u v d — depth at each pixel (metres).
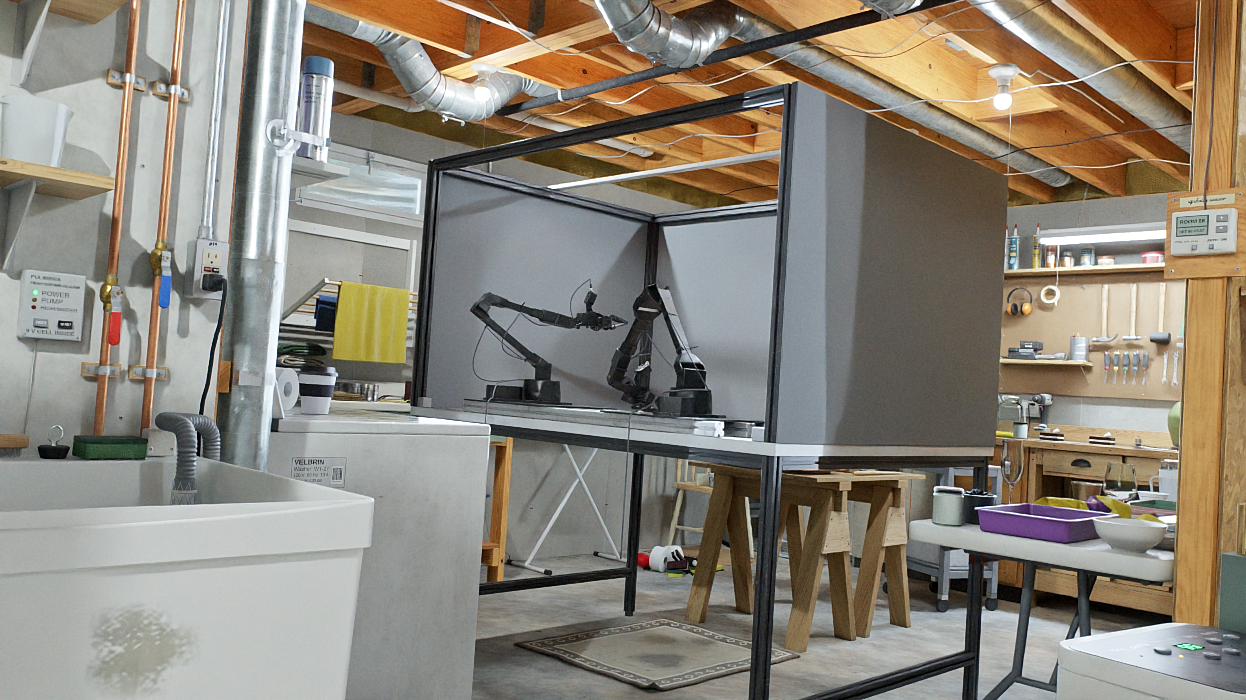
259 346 1.901
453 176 3.823
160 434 1.652
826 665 3.863
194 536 1.128
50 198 1.623
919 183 2.983
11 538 1.001
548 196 4.116
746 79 4.555
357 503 1.273
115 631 1.078
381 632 2.270
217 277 1.729
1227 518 2.001
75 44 1.646
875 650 4.152
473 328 3.906
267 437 1.928
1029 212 6.051
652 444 2.822
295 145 1.940
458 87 4.106
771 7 3.359
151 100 1.731
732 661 3.809
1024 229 6.065
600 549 6.195
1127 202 5.647
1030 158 5.177
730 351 4.236
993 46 3.632
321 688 1.255
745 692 3.439
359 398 4.380
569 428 3.064
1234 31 2.028
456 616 2.415
